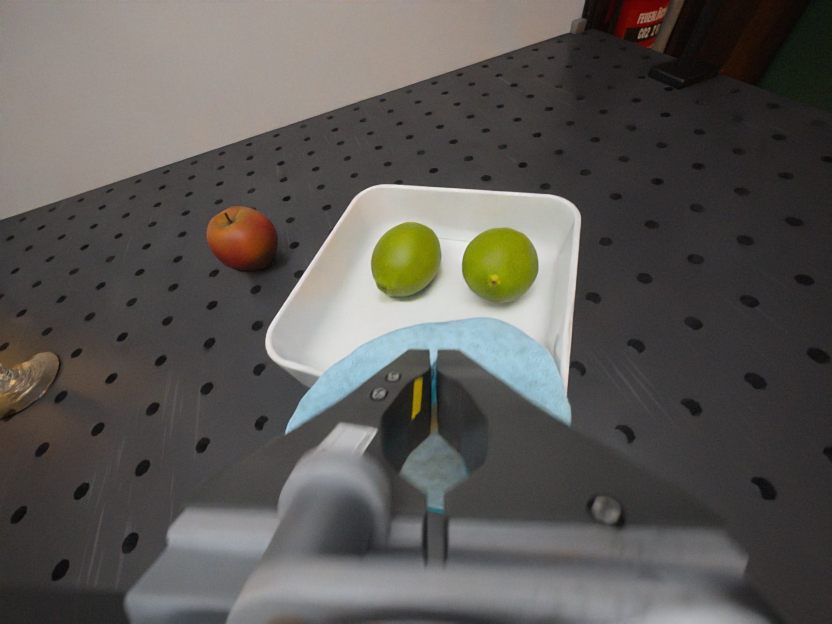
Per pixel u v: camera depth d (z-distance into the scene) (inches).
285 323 9.33
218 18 17.53
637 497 2.03
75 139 19.53
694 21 34.61
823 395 8.09
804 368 8.51
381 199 12.38
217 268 14.87
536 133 16.93
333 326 11.19
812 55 32.43
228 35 18.16
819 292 9.60
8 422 11.82
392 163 17.50
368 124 20.58
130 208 19.47
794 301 9.57
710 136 14.43
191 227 17.18
